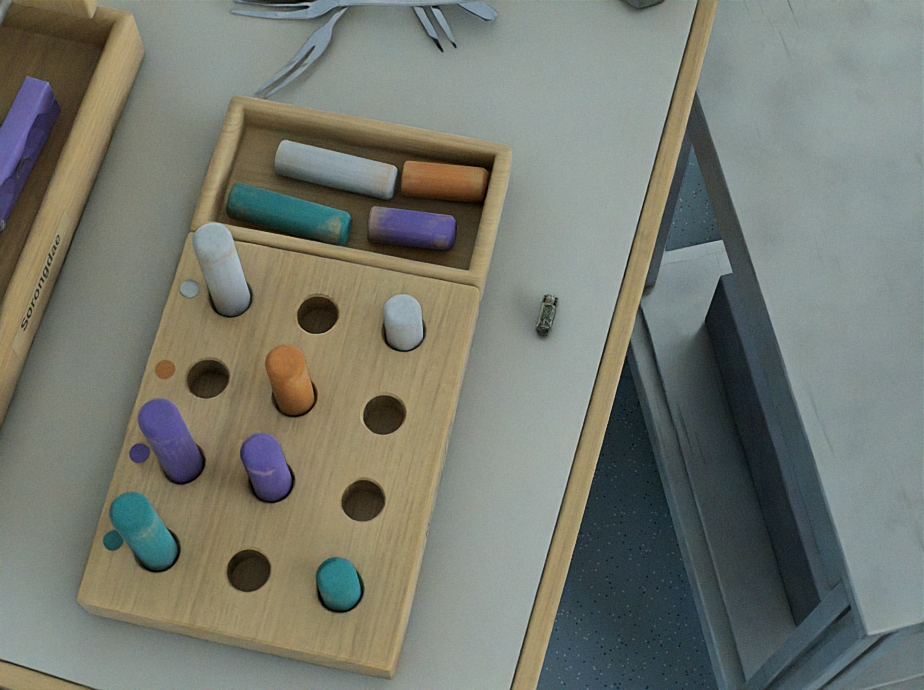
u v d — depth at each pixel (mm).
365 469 744
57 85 850
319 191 825
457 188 809
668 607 1520
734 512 1402
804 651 1074
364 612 717
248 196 803
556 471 777
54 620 746
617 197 838
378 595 721
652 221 832
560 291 816
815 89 1054
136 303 811
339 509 737
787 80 1057
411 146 824
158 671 737
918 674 1345
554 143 850
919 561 926
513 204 835
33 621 745
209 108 858
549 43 876
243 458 699
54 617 746
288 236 795
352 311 777
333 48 873
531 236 828
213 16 881
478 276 785
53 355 800
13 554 758
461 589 753
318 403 757
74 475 774
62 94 848
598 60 871
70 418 786
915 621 912
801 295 994
